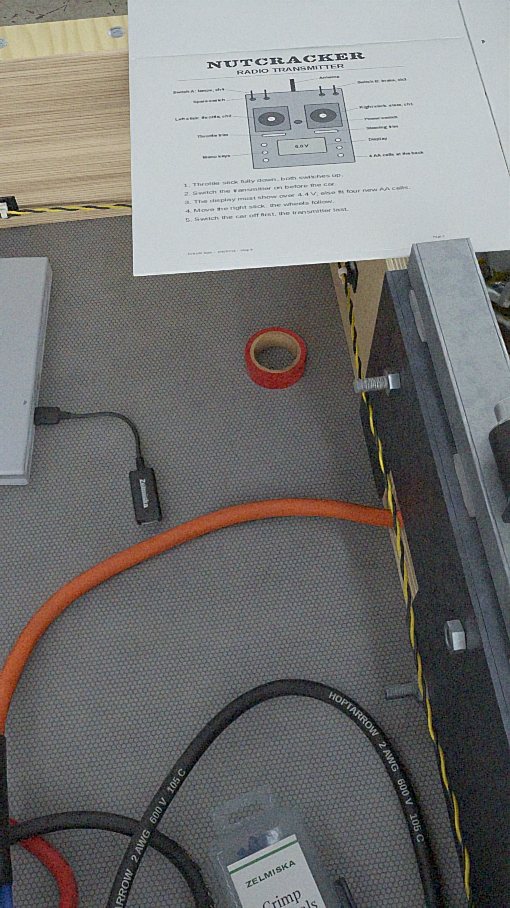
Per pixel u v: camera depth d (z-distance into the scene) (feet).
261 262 1.952
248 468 2.397
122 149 2.590
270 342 2.565
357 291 2.335
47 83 2.360
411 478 1.920
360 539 2.296
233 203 2.032
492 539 1.564
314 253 1.960
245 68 2.248
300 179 2.065
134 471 2.352
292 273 2.714
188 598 2.224
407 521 2.012
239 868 1.843
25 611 2.212
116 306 2.660
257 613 2.204
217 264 1.950
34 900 1.905
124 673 2.136
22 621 2.200
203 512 2.336
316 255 1.959
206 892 1.784
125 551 2.239
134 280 2.707
